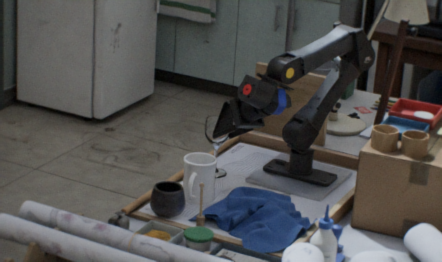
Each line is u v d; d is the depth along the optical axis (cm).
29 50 532.9
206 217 255.2
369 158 253.6
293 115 279.3
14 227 228.5
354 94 349.9
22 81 540.7
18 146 497.1
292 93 304.1
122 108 540.5
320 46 271.2
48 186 457.5
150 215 257.9
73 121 531.9
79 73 522.5
